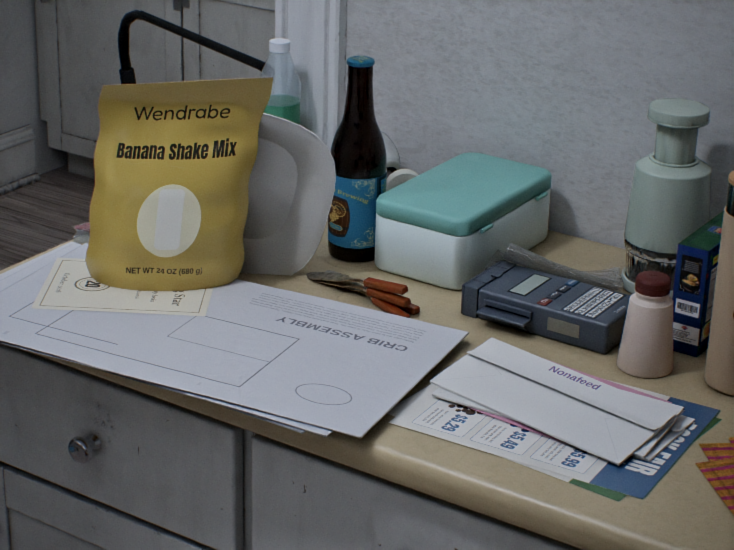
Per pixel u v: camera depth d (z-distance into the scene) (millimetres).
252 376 1765
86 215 4748
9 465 2043
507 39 2173
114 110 1902
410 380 1770
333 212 2086
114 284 1961
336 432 1696
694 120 1937
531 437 1687
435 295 2013
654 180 1964
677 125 1938
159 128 1912
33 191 4917
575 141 2164
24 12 4831
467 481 1616
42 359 1936
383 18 2272
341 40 2309
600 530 1543
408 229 2031
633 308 1806
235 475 1814
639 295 1801
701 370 1841
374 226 2086
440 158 2292
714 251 1834
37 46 4893
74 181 5004
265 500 1796
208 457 1824
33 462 1999
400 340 1859
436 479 1632
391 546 1713
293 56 2355
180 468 1855
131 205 1918
